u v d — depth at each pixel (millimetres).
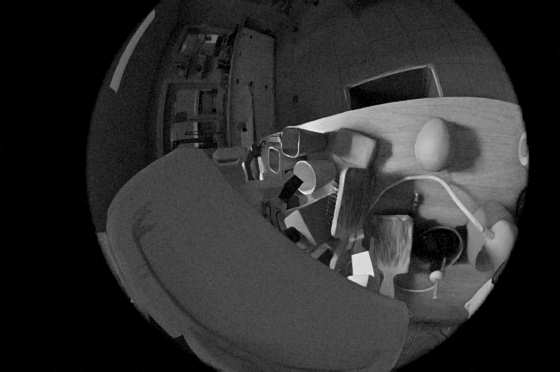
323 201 255
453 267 87
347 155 230
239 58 1468
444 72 423
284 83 1870
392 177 193
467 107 77
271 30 1874
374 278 57
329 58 1156
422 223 153
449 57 330
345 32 909
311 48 1309
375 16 604
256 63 1692
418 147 125
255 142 716
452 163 113
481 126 64
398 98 488
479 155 74
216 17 1028
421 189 155
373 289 51
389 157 193
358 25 775
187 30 883
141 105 701
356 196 194
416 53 530
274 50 1946
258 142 1919
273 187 75
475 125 72
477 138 73
